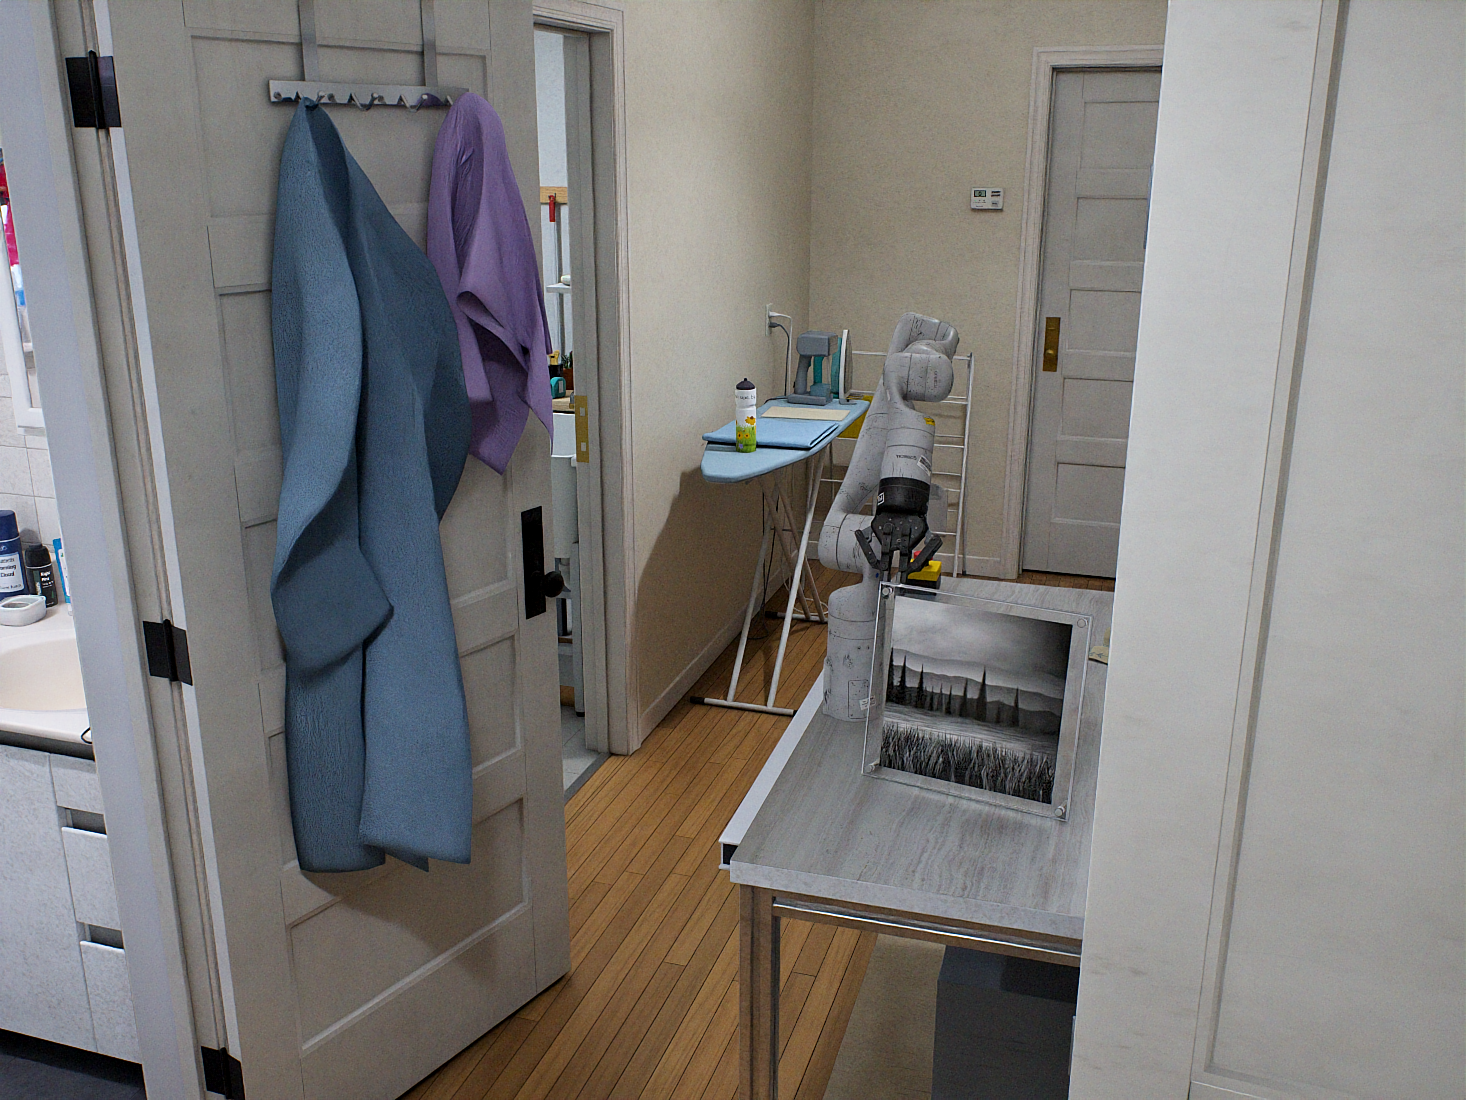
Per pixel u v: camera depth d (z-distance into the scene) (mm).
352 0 2027
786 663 4649
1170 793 1048
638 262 3685
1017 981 2000
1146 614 1016
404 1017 2504
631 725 3945
